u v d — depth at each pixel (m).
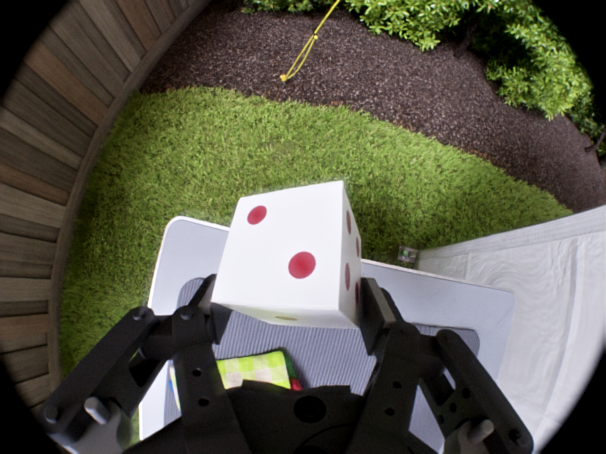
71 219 0.892
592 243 0.168
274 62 1.157
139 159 1.028
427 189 1.022
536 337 0.243
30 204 0.600
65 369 0.767
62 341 0.789
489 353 0.221
